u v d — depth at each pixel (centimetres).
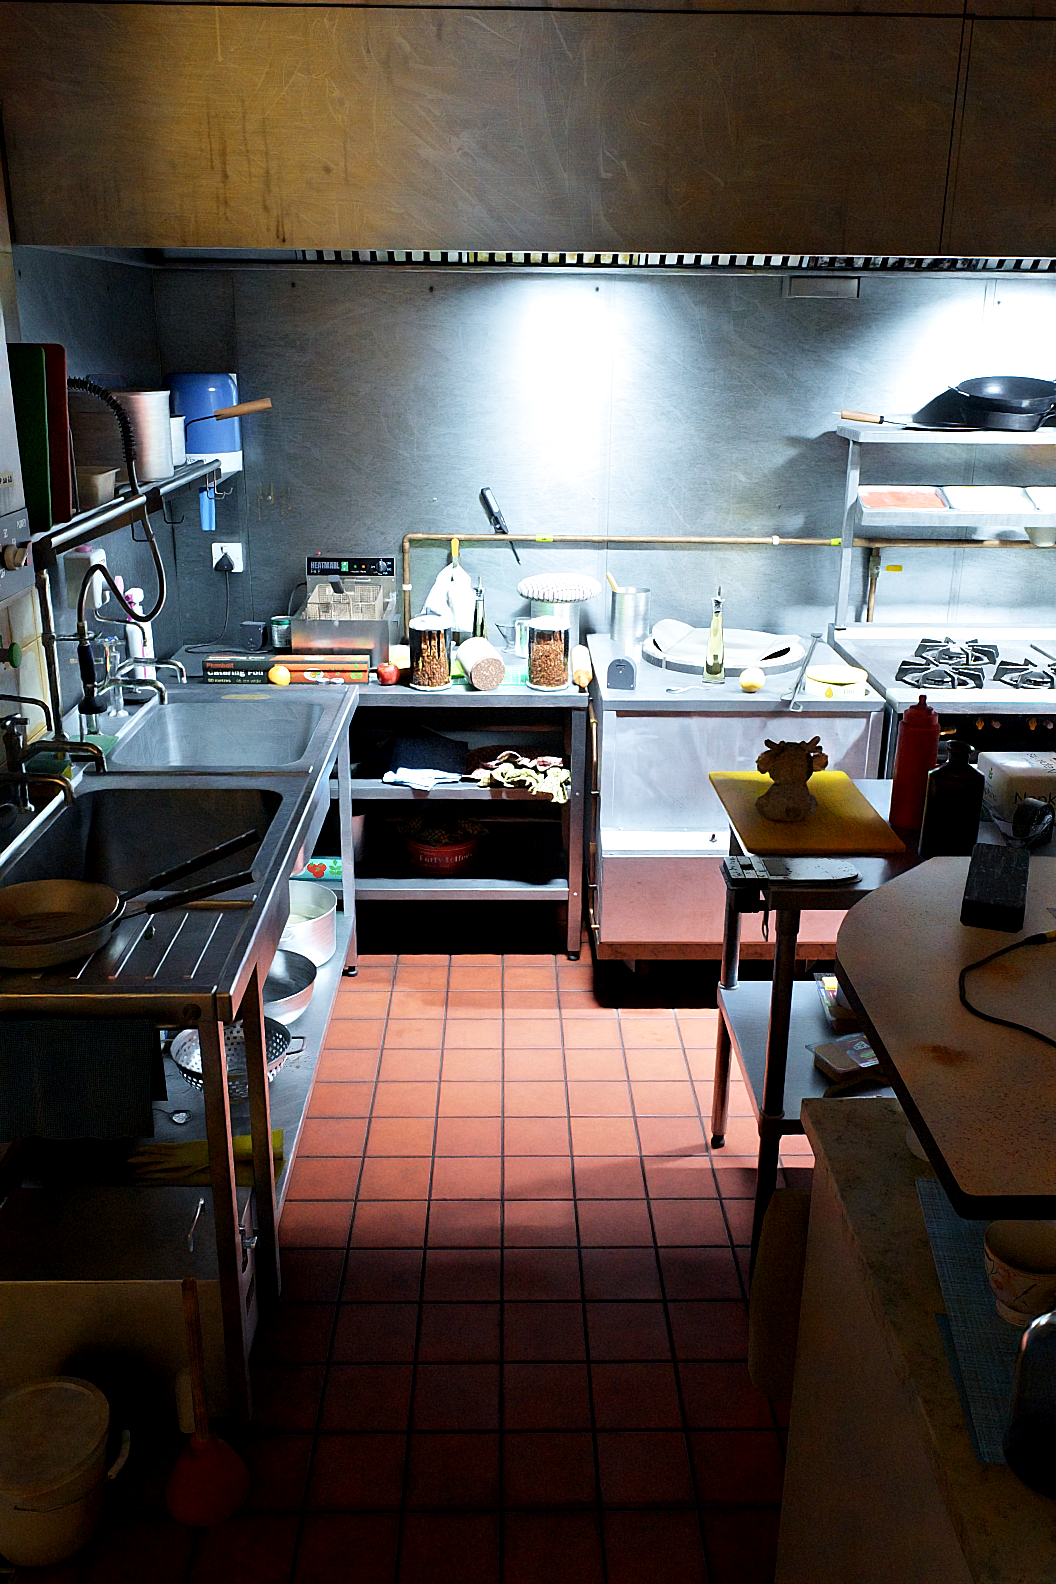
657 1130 315.5
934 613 431.6
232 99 273.6
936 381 407.2
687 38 271.6
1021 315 401.2
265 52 270.8
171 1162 265.2
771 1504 215.3
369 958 400.0
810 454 413.7
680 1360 245.2
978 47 273.0
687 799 358.9
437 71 272.6
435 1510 213.6
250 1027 234.4
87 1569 202.6
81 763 296.3
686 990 382.8
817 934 363.6
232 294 394.3
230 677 375.1
